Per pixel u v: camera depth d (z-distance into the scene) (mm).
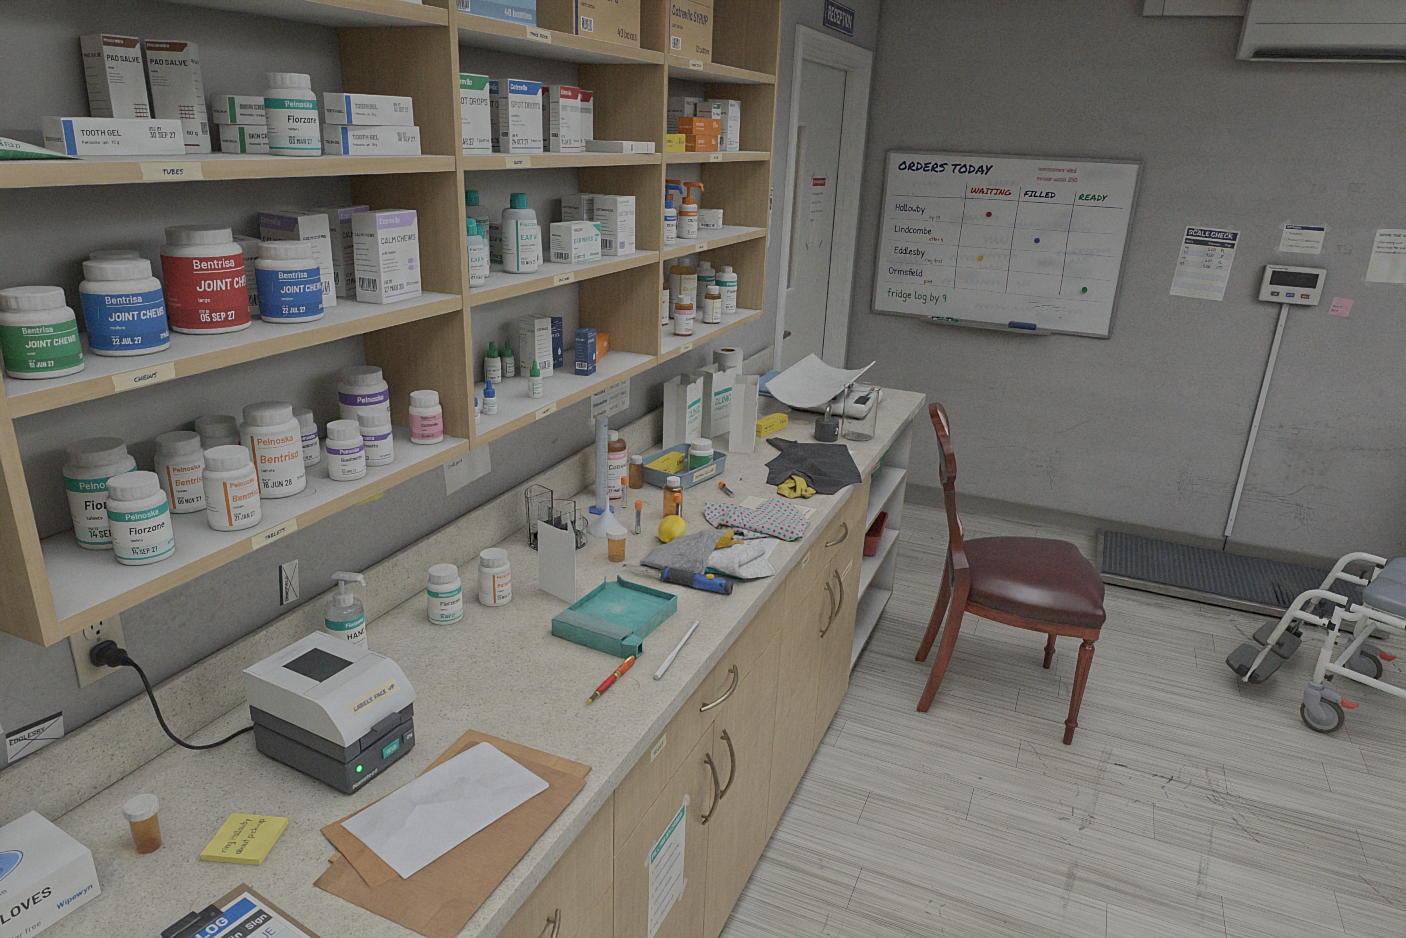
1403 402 3840
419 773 1308
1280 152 3755
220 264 1123
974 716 3056
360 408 1454
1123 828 2575
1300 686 3295
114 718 1246
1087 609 2753
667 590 1857
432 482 1827
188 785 1266
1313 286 3808
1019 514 4640
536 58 1885
